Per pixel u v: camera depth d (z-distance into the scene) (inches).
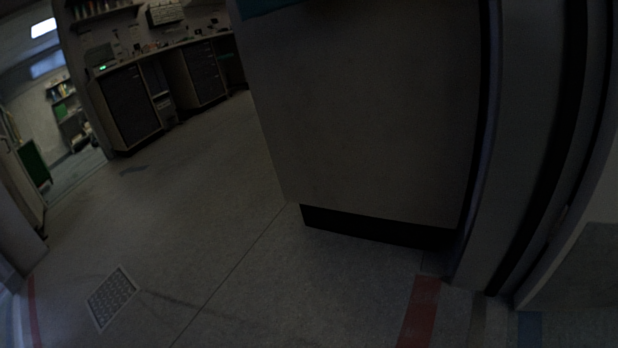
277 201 36.20
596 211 7.14
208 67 104.72
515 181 11.15
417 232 22.34
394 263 22.94
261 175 43.85
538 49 7.01
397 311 18.51
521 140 9.84
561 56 6.39
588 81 5.94
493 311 15.23
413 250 23.63
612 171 5.76
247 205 36.88
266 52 18.78
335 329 18.47
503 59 8.36
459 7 10.51
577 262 9.04
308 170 24.54
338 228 27.74
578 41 5.18
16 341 13.45
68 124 153.24
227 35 119.42
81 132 167.06
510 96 9.08
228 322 20.58
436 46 12.71
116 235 36.64
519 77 8.32
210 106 112.16
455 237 22.99
